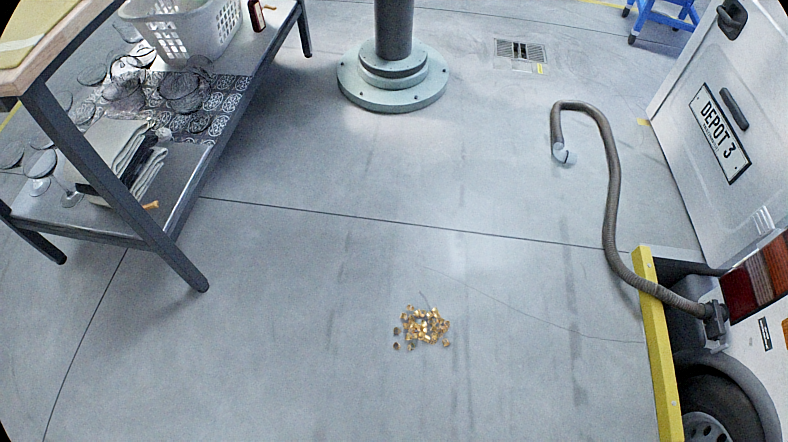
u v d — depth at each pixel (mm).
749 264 1036
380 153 1551
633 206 1438
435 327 1142
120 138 944
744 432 930
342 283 1237
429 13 2166
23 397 983
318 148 1558
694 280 1306
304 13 1707
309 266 1267
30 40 514
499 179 1492
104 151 911
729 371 1030
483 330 1164
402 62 1658
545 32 2100
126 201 805
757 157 1078
